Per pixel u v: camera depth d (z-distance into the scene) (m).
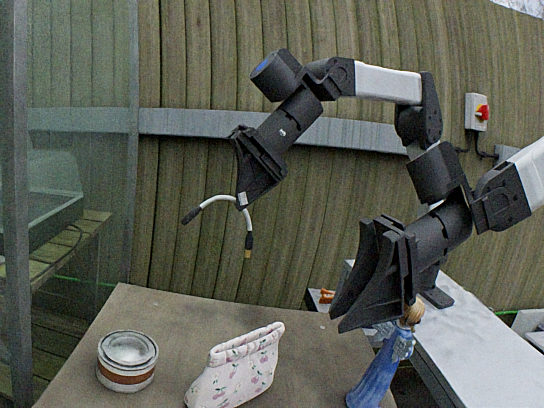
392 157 0.795
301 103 0.368
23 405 0.449
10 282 0.409
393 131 0.740
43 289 1.664
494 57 0.391
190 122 1.121
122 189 1.369
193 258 1.255
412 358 0.242
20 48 0.360
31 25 1.444
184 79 1.165
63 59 1.400
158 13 1.163
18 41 0.355
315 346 0.356
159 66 1.202
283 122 0.384
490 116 0.459
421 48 0.647
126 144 1.328
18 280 0.402
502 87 0.389
